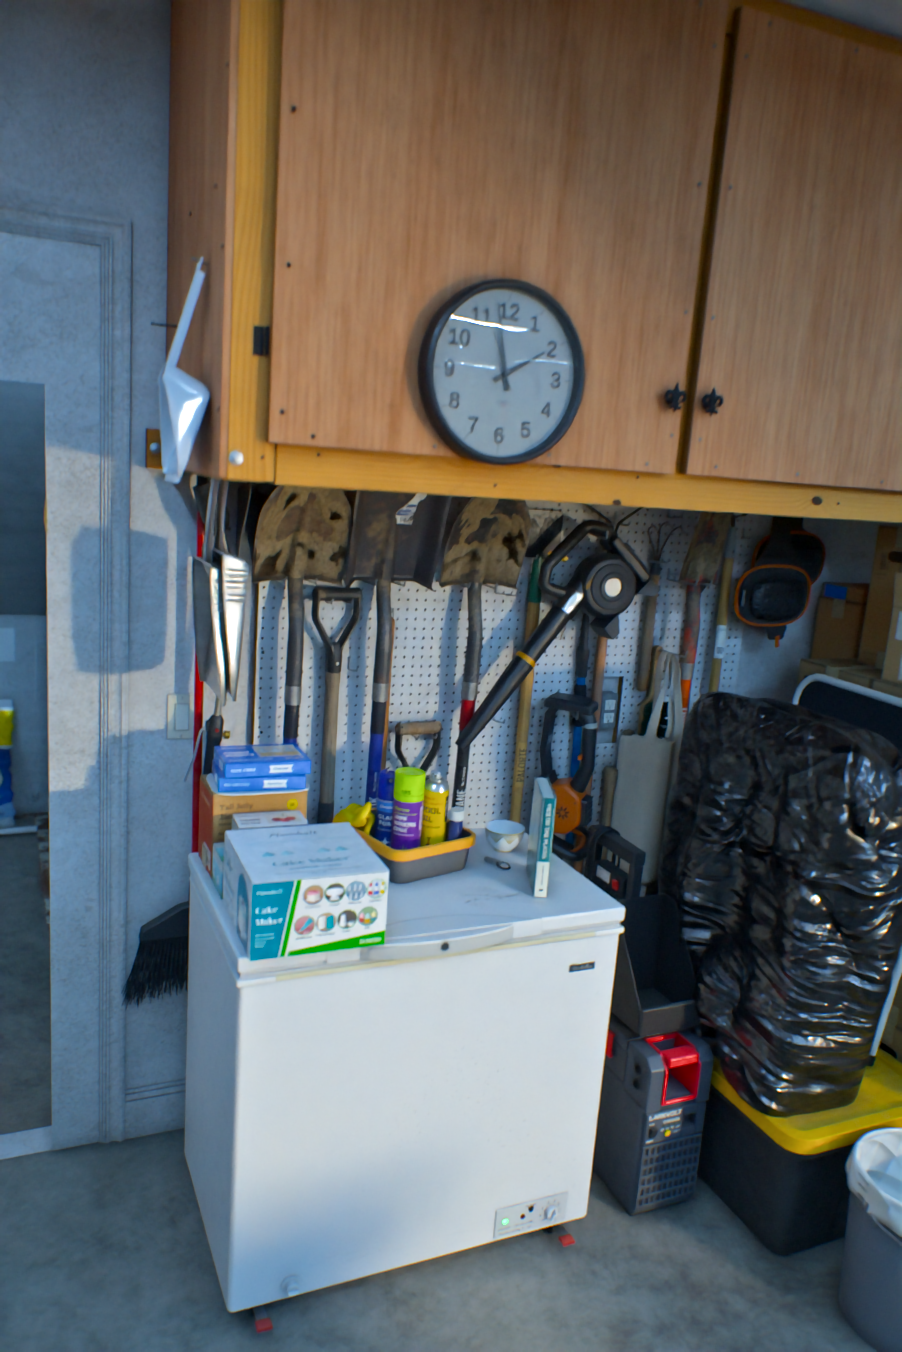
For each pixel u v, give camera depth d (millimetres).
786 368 2190
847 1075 2387
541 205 1887
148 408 2321
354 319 1794
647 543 2917
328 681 2564
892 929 2263
